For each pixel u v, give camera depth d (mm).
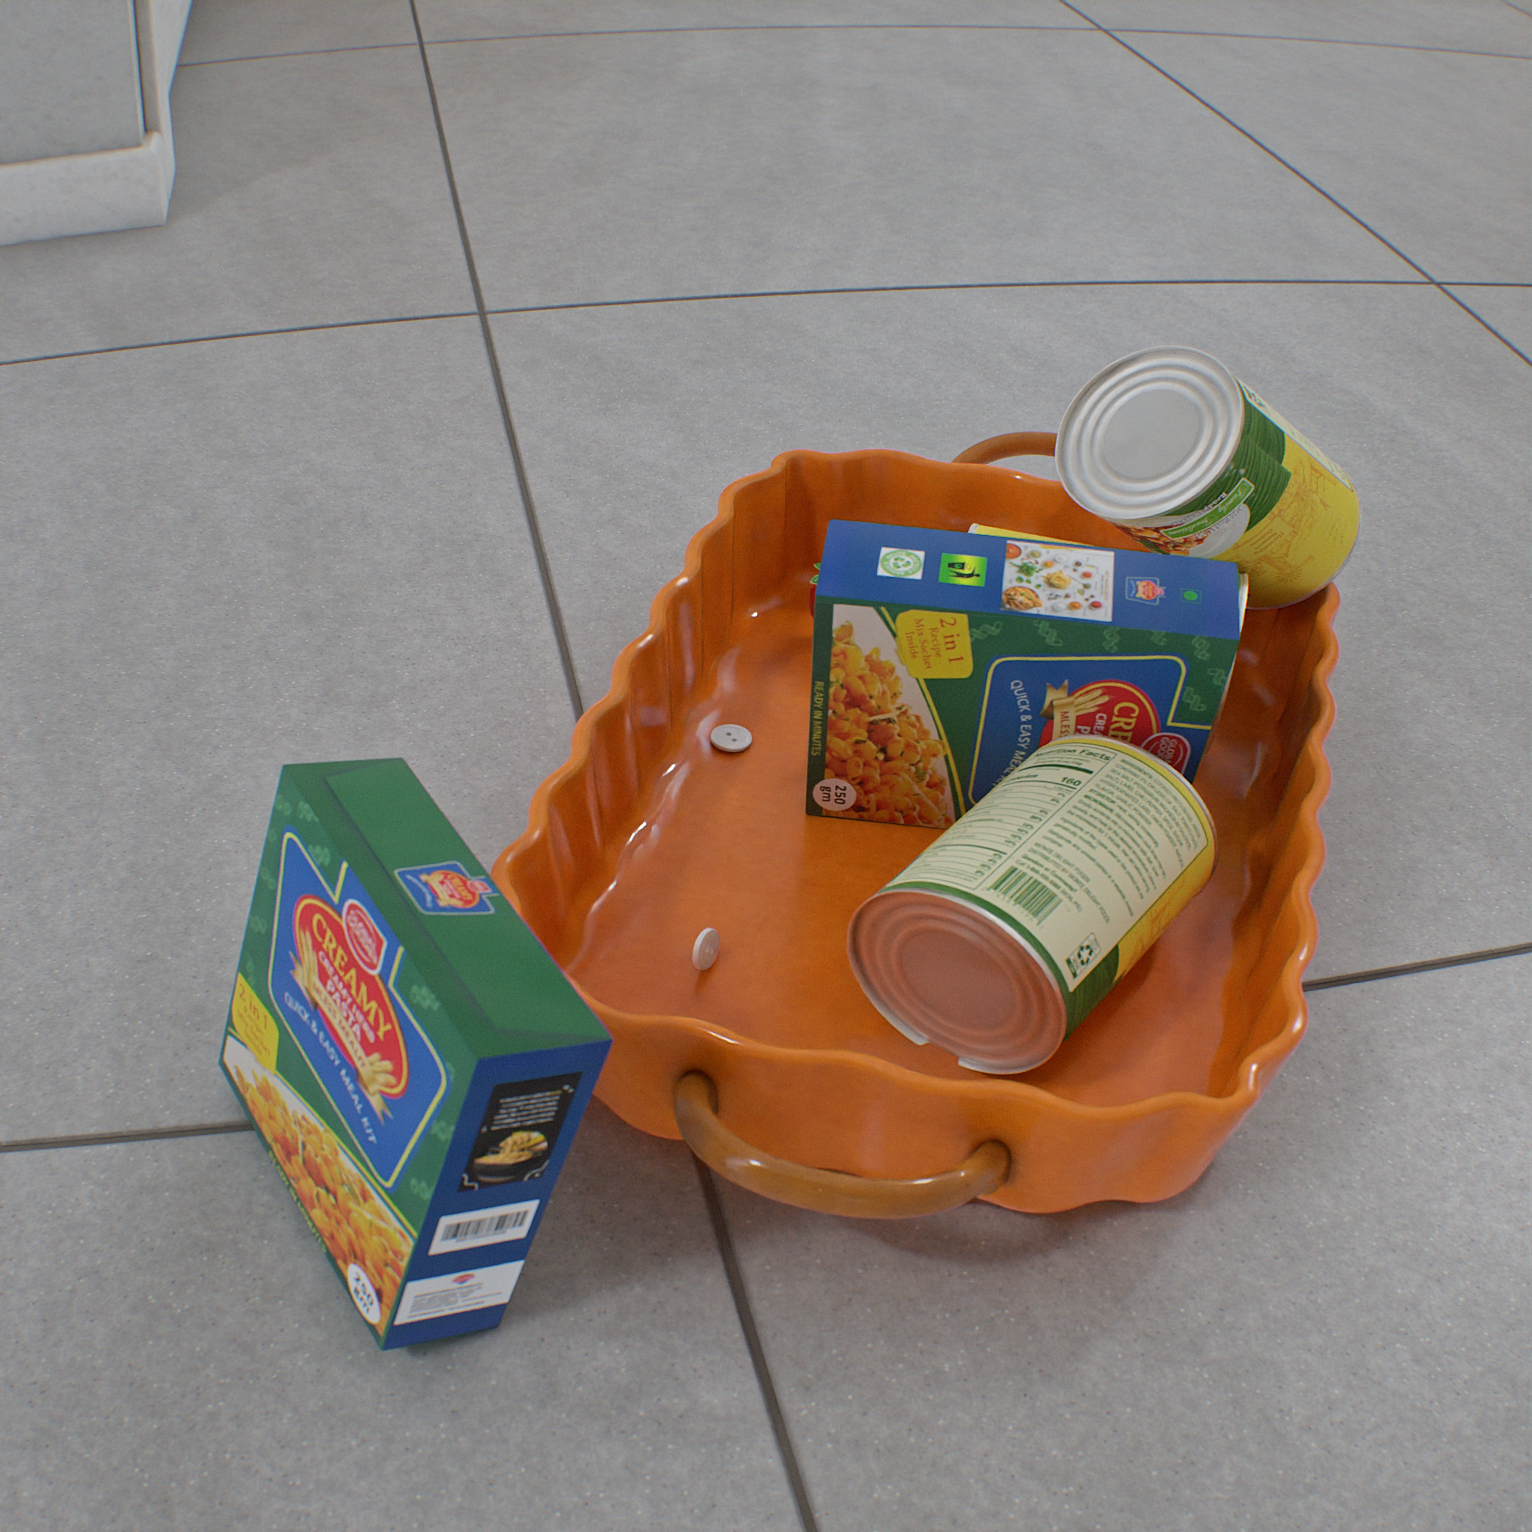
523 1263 500
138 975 618
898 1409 502
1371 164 1339
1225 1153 581
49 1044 590
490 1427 490
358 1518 462
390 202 1166
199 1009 608
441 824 510
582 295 1054
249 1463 473
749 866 661
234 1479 468
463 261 1089
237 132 1281
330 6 1570
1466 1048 620
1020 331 1042
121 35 1043
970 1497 479
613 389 962
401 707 742
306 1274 527
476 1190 465
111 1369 493
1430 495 923
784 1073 516
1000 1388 509
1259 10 1708
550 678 762
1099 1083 588
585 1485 477
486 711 743
